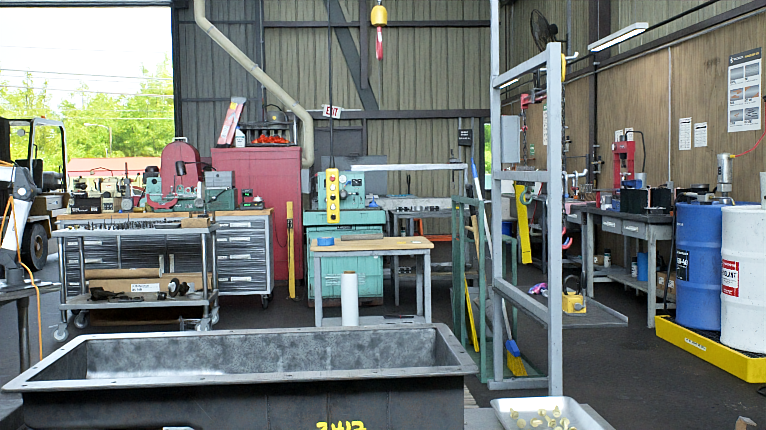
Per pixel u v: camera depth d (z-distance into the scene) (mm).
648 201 6074
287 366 1515
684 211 5302
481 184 13907
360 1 13319
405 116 13538
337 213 3651
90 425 1196
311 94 13591
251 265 7017
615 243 8306
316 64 13566
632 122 7763
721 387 4375
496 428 1500
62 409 1188
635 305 6941
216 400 1205
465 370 1202
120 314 6464
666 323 5509
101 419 1194
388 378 1223
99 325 6460
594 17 8716
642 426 3753
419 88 13726
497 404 1556
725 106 5934
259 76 8765
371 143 13722
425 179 13833
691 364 4884
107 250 6914
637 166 7662
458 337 5381
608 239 8513
